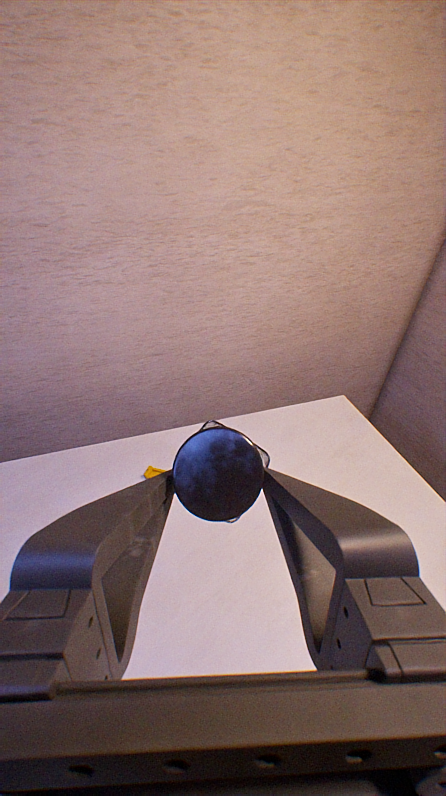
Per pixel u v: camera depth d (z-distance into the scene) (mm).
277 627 396
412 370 991
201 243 643
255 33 462
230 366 892
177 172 551
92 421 894
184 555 480
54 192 525
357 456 632
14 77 430
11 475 641
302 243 701
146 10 421
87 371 777
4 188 505
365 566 63
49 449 924
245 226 644
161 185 558
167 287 687
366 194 665
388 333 973
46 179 511
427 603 58
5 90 435
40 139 477
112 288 657
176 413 963
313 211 660
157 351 792
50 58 427
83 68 441
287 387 1019
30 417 826
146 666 370
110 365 783
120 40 432
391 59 524
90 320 691
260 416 759
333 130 571
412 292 886
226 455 117
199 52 460
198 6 430
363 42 500
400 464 608
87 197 541
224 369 894
